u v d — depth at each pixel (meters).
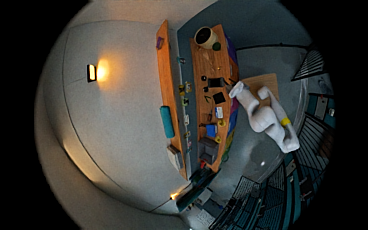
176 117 0.632
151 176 0.819
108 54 0.293
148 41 0.463
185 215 2.628
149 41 0.468
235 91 0.270
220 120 0.887
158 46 0.448
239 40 0.626
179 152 0.771
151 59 0.554
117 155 0.515
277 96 0.403
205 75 0.882
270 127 0.174
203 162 1.263
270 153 0.920
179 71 0.792
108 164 0.446
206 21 0.407
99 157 0.385
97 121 0.371
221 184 2.412
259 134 1.117
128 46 0.373
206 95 0.984
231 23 0.355
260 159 1.123
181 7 0.232
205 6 0.207
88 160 0.298
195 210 2.933
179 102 0.896
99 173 0.363
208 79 0.835
